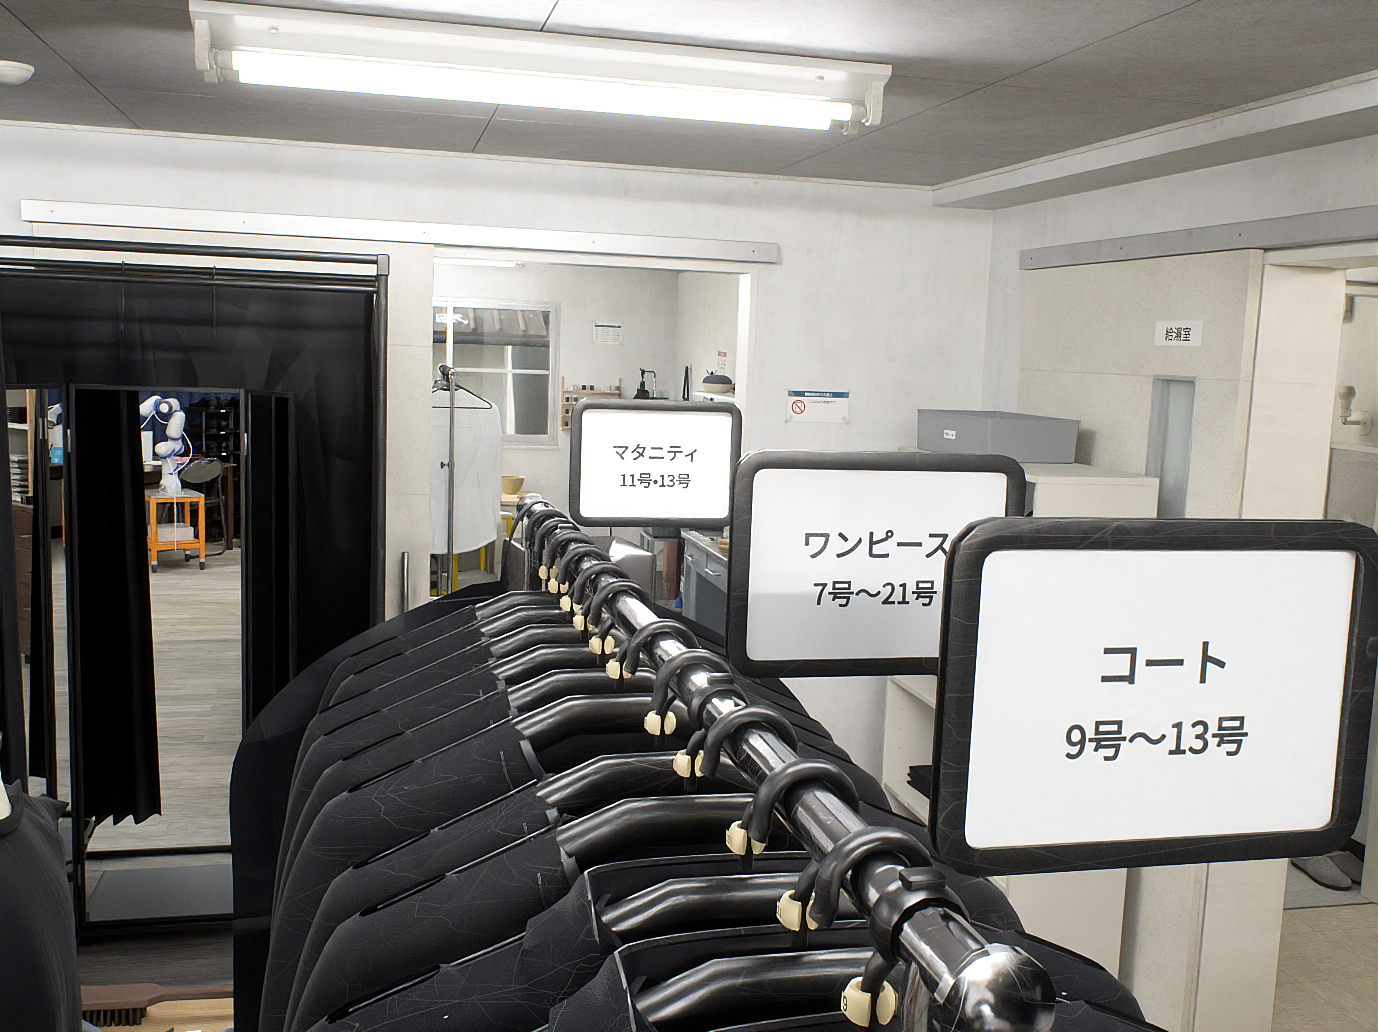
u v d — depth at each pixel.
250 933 1.448
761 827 0.585
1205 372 3.350
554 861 0.775
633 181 4.298
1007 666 0.467
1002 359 4.529
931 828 0.471
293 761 1.438
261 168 4.030
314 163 4.064
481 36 2.452
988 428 3.723
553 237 4.203
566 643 1.282
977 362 4.665
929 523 0.759
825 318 4.513
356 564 4.114
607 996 0.578
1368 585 0.492
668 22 2.374
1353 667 0.496
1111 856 0.481
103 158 3.924
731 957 0.628
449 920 0.763
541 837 0.790
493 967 0.661
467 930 0.763
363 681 1.320
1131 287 3.677
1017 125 3.283
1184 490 3.430
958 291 4.612
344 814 0.974
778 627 0.745
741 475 0.723
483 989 0.652
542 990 0.648
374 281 4.019
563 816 0.814
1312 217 2.955
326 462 4.052
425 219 4.162
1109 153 3.458
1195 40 2.356
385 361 2.991
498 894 0.769
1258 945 3.460
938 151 3.750
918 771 4.305
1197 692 0.487
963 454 0.753
